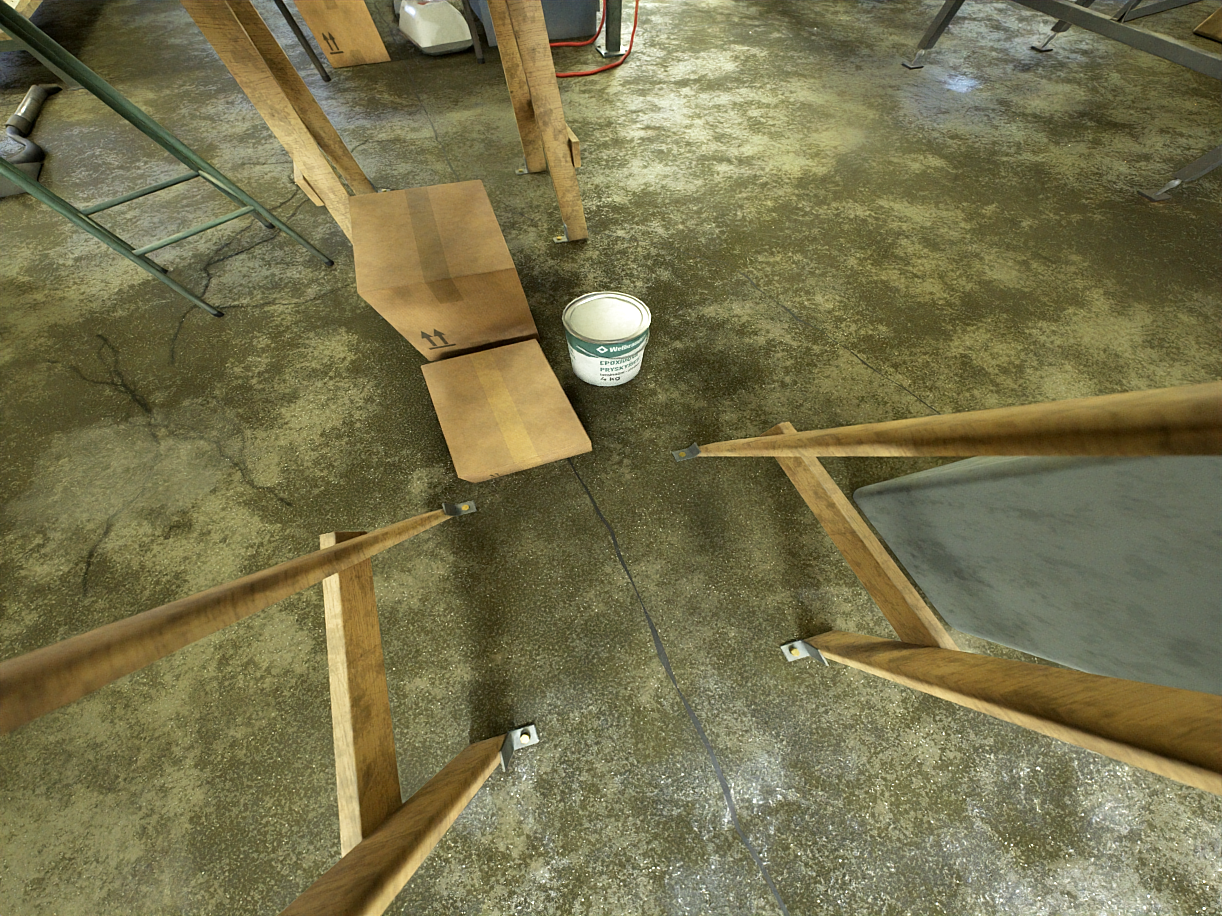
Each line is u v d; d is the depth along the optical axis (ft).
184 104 4.437
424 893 1.457
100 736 1.687
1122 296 2.917
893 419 2.421
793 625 1.878
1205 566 0.945
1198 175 3.249
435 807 1.044
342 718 1.089
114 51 5.153
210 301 2.939
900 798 1.578
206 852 1.513
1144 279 3.002
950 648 1.163
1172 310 2.847
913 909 1.432
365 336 2.766
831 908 1.434
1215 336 2.727
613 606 1.922
